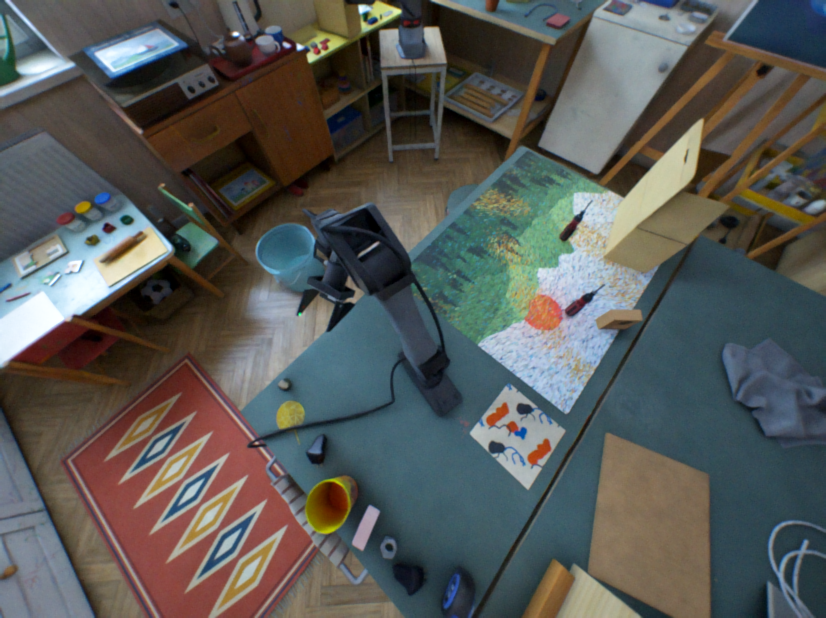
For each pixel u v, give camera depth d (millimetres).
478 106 2052
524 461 636
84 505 1257
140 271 1234
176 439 1363
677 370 714
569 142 1946
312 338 1571
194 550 1181
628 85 1546
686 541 567
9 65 1121
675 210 660
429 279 840
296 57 1444
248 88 1369
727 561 557
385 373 727
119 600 1124
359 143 2202
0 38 1076
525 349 744
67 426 1404
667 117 1437
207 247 1529
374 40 2075
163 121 1210
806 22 1033
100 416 1421
